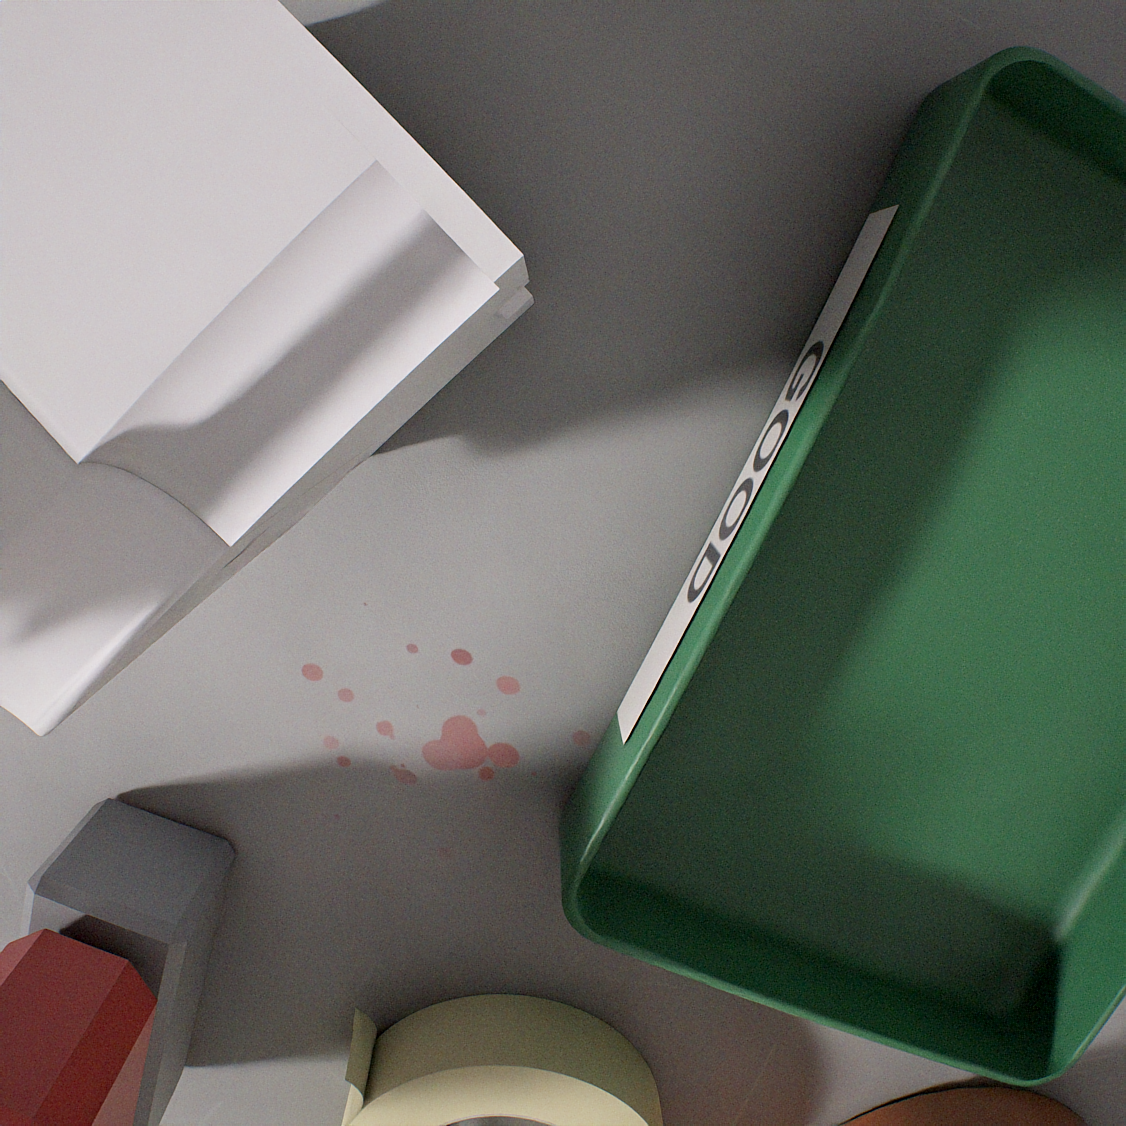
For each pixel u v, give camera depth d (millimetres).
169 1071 151
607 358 148
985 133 138
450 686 157
